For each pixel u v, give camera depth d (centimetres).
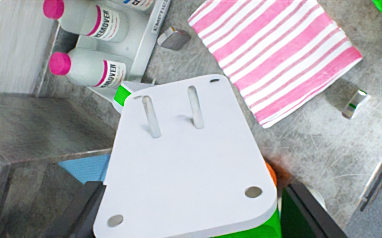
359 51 47.3
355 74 47.6
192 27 57.9
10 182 74.0
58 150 52.2
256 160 12.2
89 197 11.2
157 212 10.9
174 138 14.7
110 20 62.3
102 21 60.8
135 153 14.3
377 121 46.3
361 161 47.3
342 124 48.5
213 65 58.5
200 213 10.4
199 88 18.8
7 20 59.8
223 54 55.4
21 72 66.3
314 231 9.6
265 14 52.7
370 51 46.6
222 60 55.3
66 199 77.0
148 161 13.5
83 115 69.7
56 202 78.7
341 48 46.2
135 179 12.7
